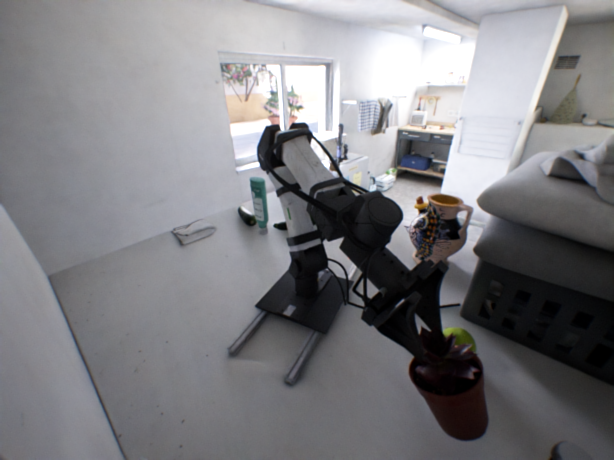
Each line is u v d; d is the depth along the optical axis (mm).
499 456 425
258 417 478
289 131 544
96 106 1527
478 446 437
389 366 559
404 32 3398
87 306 719
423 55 4172
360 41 3020
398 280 390
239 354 588
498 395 506
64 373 360
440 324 421
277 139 539
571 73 3232
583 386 519
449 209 749
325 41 2638
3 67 1242
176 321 671
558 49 3228
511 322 630
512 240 488
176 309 706
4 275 339
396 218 368
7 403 170
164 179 1925
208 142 2080
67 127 1465
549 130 3285
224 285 786
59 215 1556
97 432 356
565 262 444
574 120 3363
